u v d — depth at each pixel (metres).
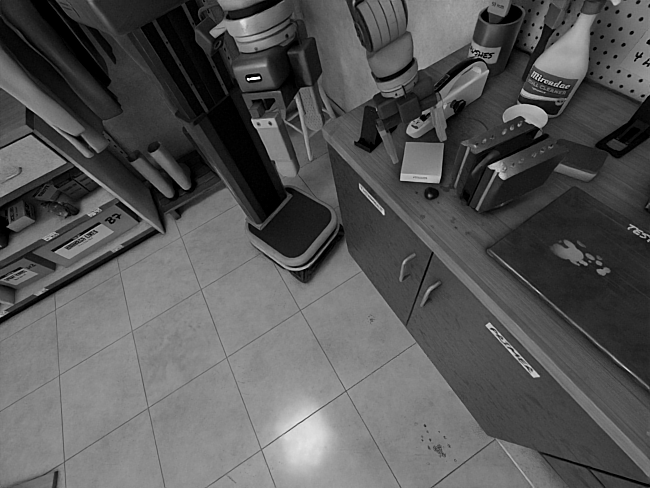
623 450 0.432
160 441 1.353
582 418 0.490
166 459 1.313
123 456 1.352
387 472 1.149
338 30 1.615
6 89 1.031
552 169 0.512
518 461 1.010
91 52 1.159
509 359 0.604
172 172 1.772
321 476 1.181
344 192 1.006
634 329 0.453
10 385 1.634
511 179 0.481
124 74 1.628
